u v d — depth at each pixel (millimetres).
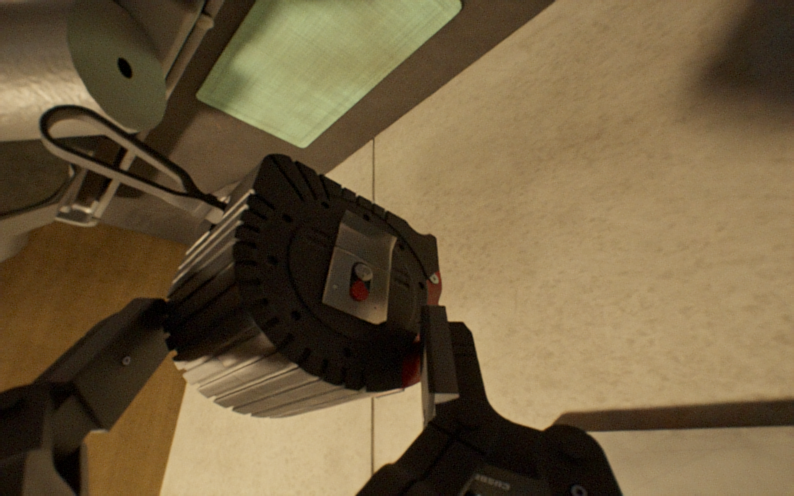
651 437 176
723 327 185
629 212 237
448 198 362
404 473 67
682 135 230
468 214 336
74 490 83
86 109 107
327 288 109
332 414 371
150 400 647
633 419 198
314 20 356
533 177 299
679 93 240
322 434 371
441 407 82
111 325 106
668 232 217
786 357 166
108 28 230
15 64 203
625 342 213
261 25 359
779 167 191
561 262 258
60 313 618
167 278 746
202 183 584
